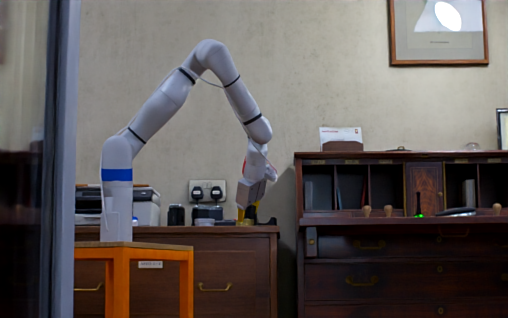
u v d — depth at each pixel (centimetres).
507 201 331.6
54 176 51.3
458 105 355.1
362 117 355.7
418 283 294.0
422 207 325.7
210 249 300.2
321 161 329.9
